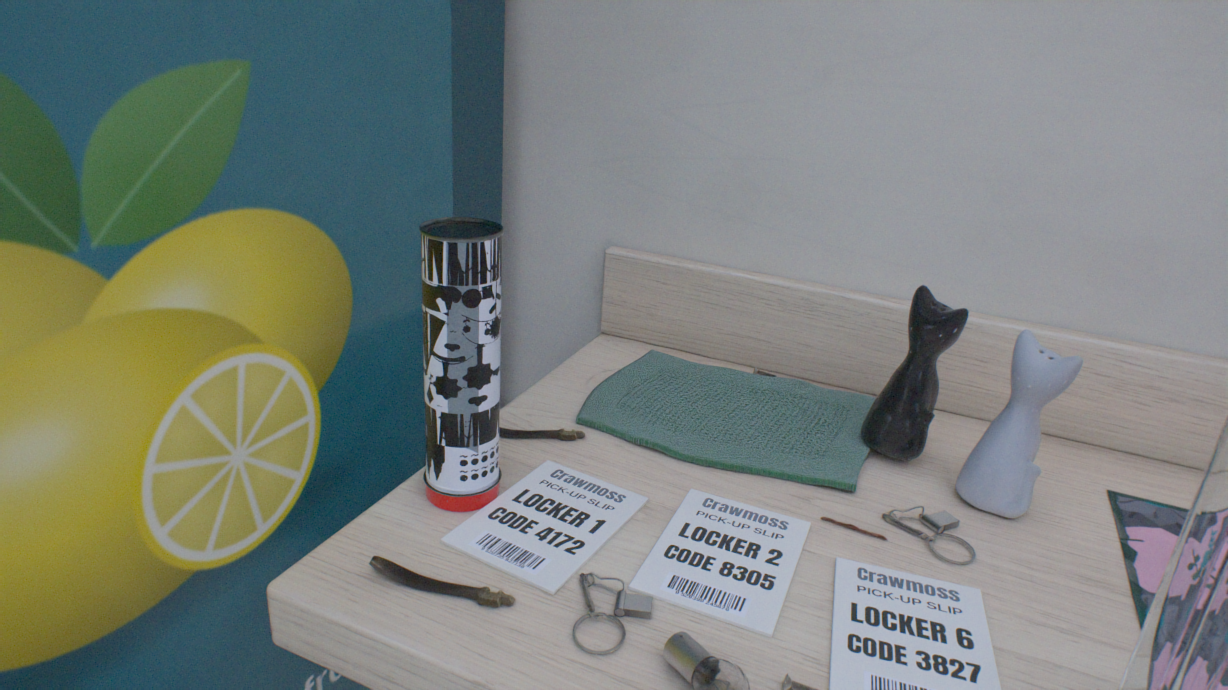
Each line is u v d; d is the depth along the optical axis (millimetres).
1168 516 512
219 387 470
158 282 419
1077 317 593
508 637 382
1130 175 551
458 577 420
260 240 475
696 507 488
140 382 422
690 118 668
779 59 623
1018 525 495
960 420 623
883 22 585
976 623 407
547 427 574
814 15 603
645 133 688
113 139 381
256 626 542
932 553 463
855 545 466
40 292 365
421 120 587
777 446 560
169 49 397
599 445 555
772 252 675
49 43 346
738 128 654
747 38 628
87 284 384
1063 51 545
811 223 653
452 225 443
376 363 600
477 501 473
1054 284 592
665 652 366
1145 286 568
